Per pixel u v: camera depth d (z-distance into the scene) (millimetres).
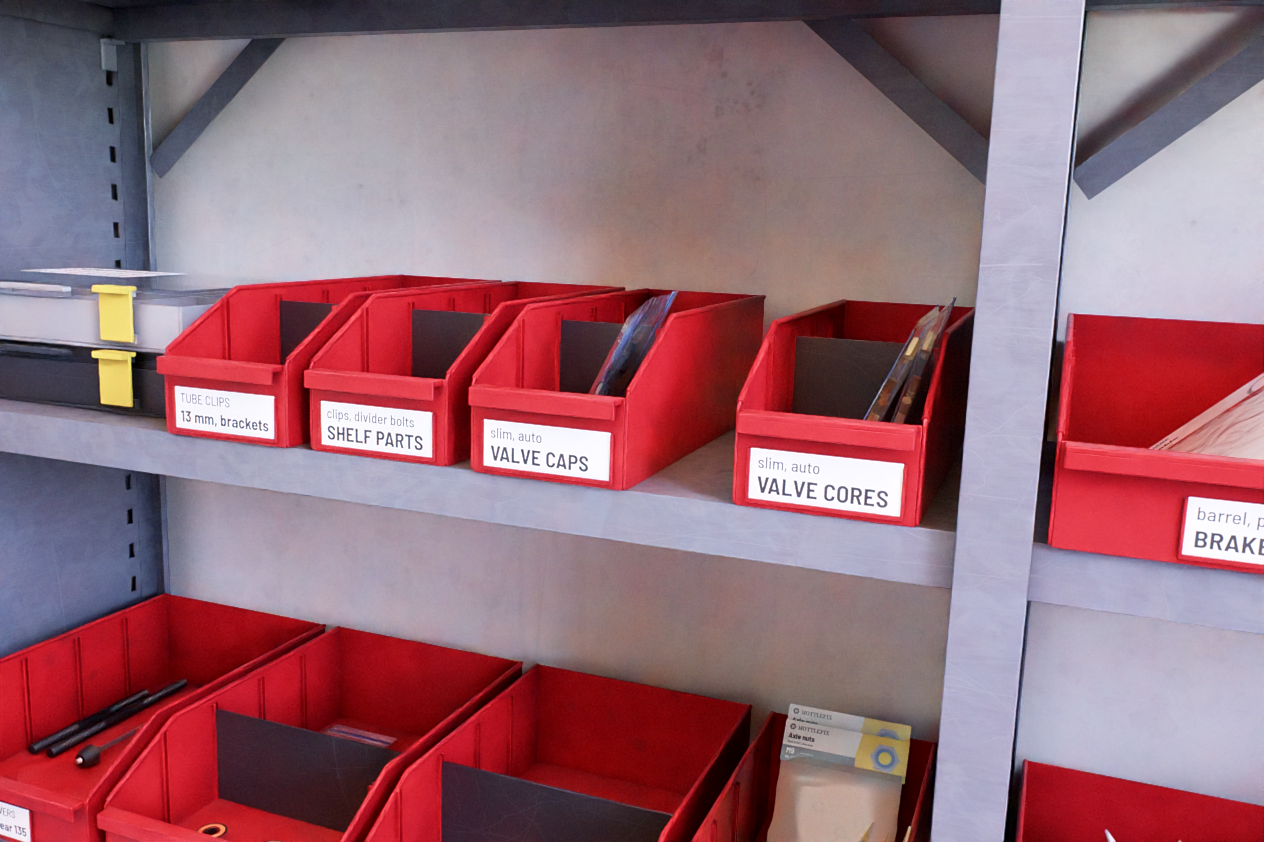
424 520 1133
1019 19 537
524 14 946
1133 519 557
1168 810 859
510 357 730
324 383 719
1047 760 937
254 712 1020
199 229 1183
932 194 903
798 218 946
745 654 1024
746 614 1018
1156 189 843
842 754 924
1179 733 895
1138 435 825
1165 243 846
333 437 735
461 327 825
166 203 1194
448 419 704
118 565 1185
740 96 949
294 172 1128
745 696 1030
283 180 1134
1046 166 542
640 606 1057
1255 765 878
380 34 1021
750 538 639
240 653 1182
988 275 560
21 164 1032
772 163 947
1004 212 552
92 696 1129
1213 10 812
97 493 1150
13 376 886
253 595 1231
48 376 872
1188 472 534
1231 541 541
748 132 951
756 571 1008
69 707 1103
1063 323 881
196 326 799
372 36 1071
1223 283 836
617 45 982
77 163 1090
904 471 597
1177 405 813
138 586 1214
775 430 611
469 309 924
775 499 628
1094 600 574
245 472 769
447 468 707
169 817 928
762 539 636
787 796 911
